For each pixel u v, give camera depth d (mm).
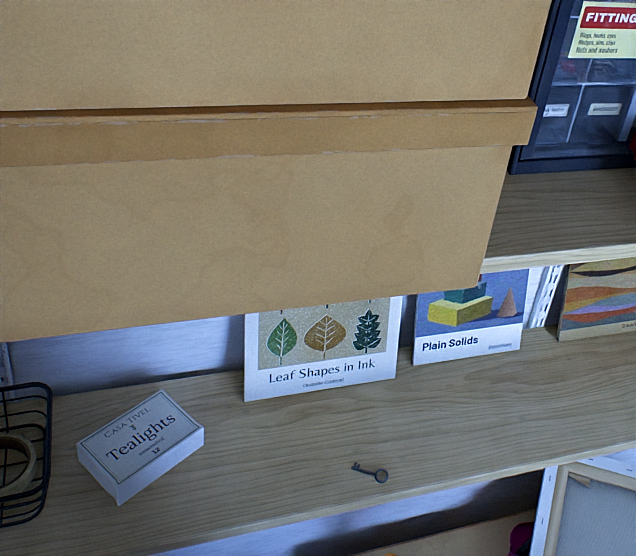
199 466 971
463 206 633
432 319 1154
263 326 1028
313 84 526
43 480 852
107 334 1009
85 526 884
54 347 991
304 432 1039
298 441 1026
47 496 905
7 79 454
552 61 793
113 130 485
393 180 593
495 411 1125
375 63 534
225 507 932
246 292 605
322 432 1044
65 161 486
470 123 578
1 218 501
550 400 1161
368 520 1462
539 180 862
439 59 550
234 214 561
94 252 538
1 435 934
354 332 1086
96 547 867
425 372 1163
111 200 521
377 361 1119
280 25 494
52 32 448
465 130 581
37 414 992
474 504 1561
